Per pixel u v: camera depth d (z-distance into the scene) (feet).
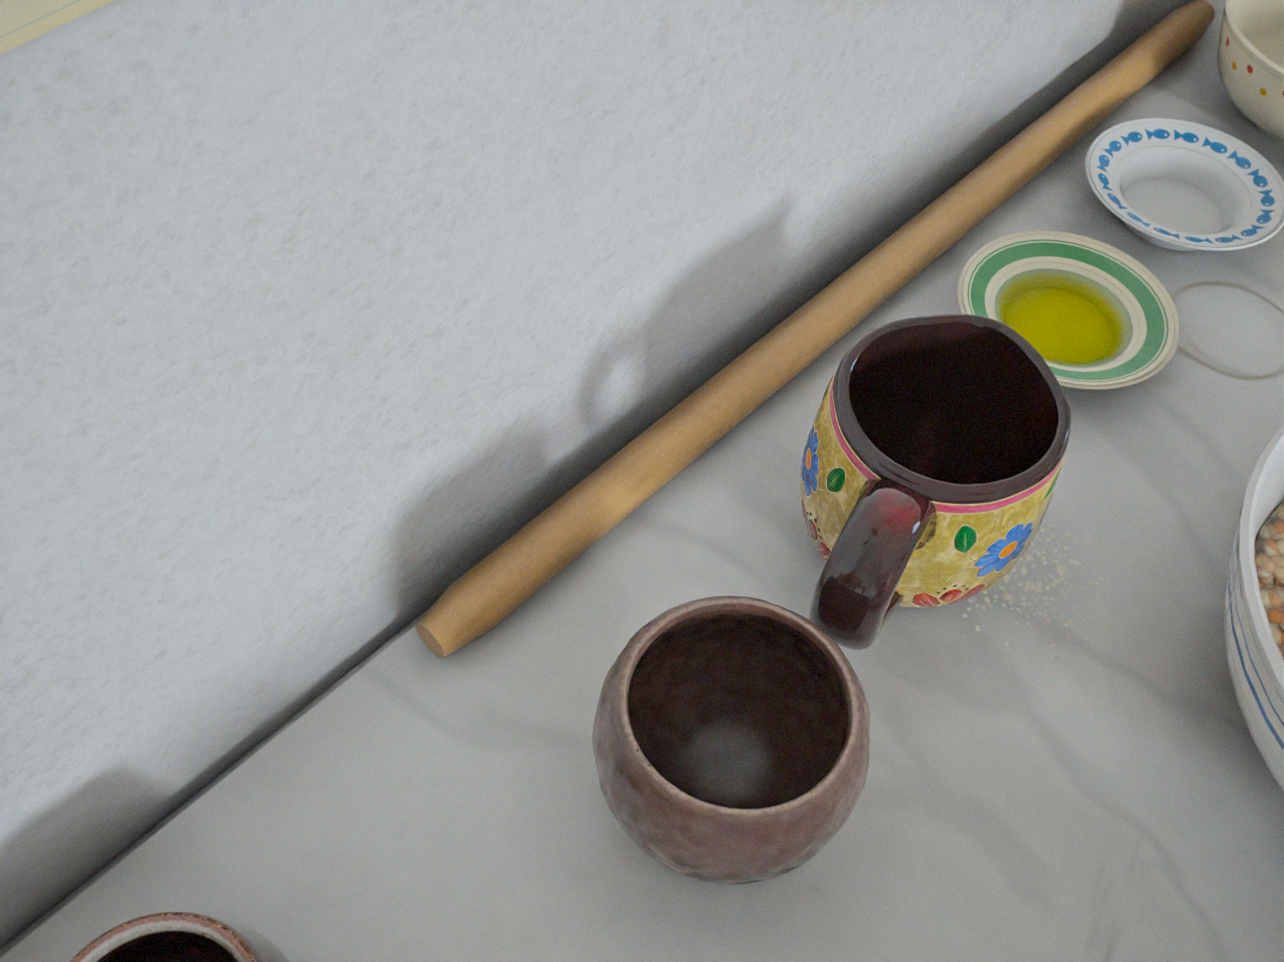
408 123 1.117
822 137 1.750
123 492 1.120
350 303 1.202
